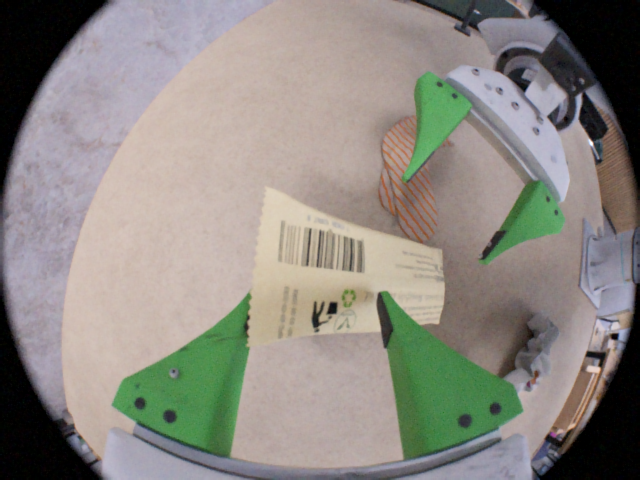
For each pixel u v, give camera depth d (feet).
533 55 0.247
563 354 0.797
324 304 0.304
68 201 0.849
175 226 1.014
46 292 0.737
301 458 0.795
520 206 0.358
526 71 0.279
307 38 1.251
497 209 0.990
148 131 1.144
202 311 0.941
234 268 0.972
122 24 0.480
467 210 0.992
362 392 0.864
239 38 1.296
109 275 0.979
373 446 0.801
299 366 0.893
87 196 1.020
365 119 1.088
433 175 1.026
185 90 1.194
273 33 1.285
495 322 0.890
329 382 0.877
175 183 1.056
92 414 0.770
